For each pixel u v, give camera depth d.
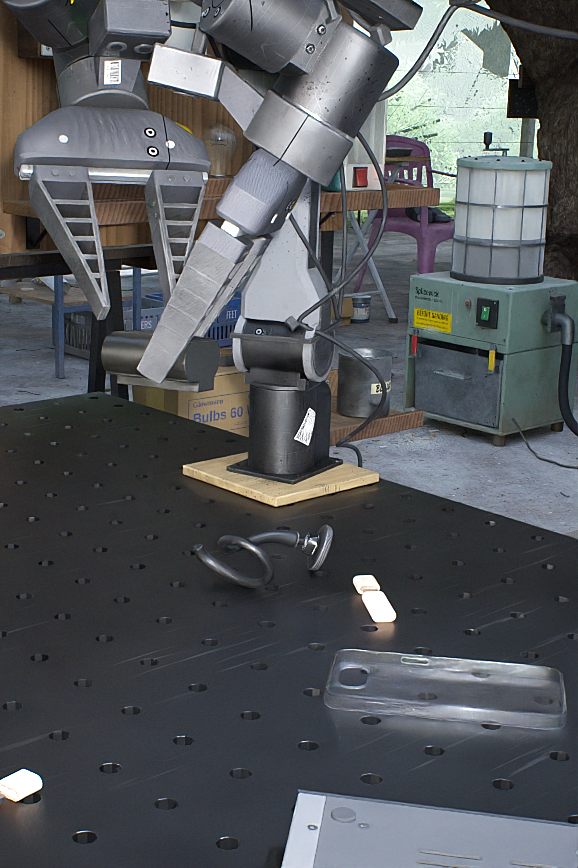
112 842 0.695
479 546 1.161
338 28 0.766
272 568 1.017
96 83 0.885
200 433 1.506
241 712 0.842
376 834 0.643
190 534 1.170
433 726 0.831
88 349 5.479
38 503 1.243
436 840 0.642
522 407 4.360
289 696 0.866
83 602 1.011
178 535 1.166
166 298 0.866
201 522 1.203
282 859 0.684
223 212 0.753
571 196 7.506
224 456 1.416
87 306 5.190
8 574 1.064
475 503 3.754
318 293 1.274
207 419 2.167
